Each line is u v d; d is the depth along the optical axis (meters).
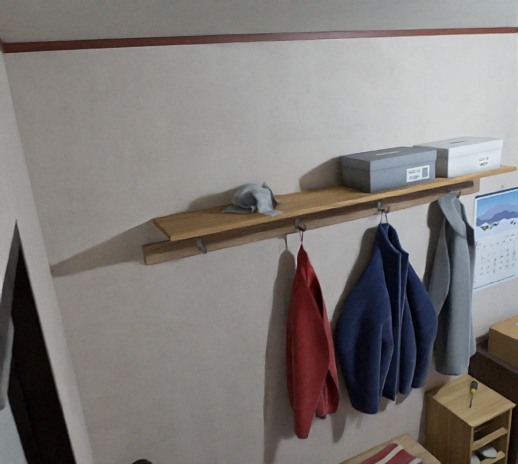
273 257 1.876
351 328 2.044
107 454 1.764
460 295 2.205
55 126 1.431
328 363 1.937
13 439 0.757
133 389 1.748
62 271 1.540
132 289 1.657
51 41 1.366
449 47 2.010
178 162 1.622
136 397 1.761
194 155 1.641
